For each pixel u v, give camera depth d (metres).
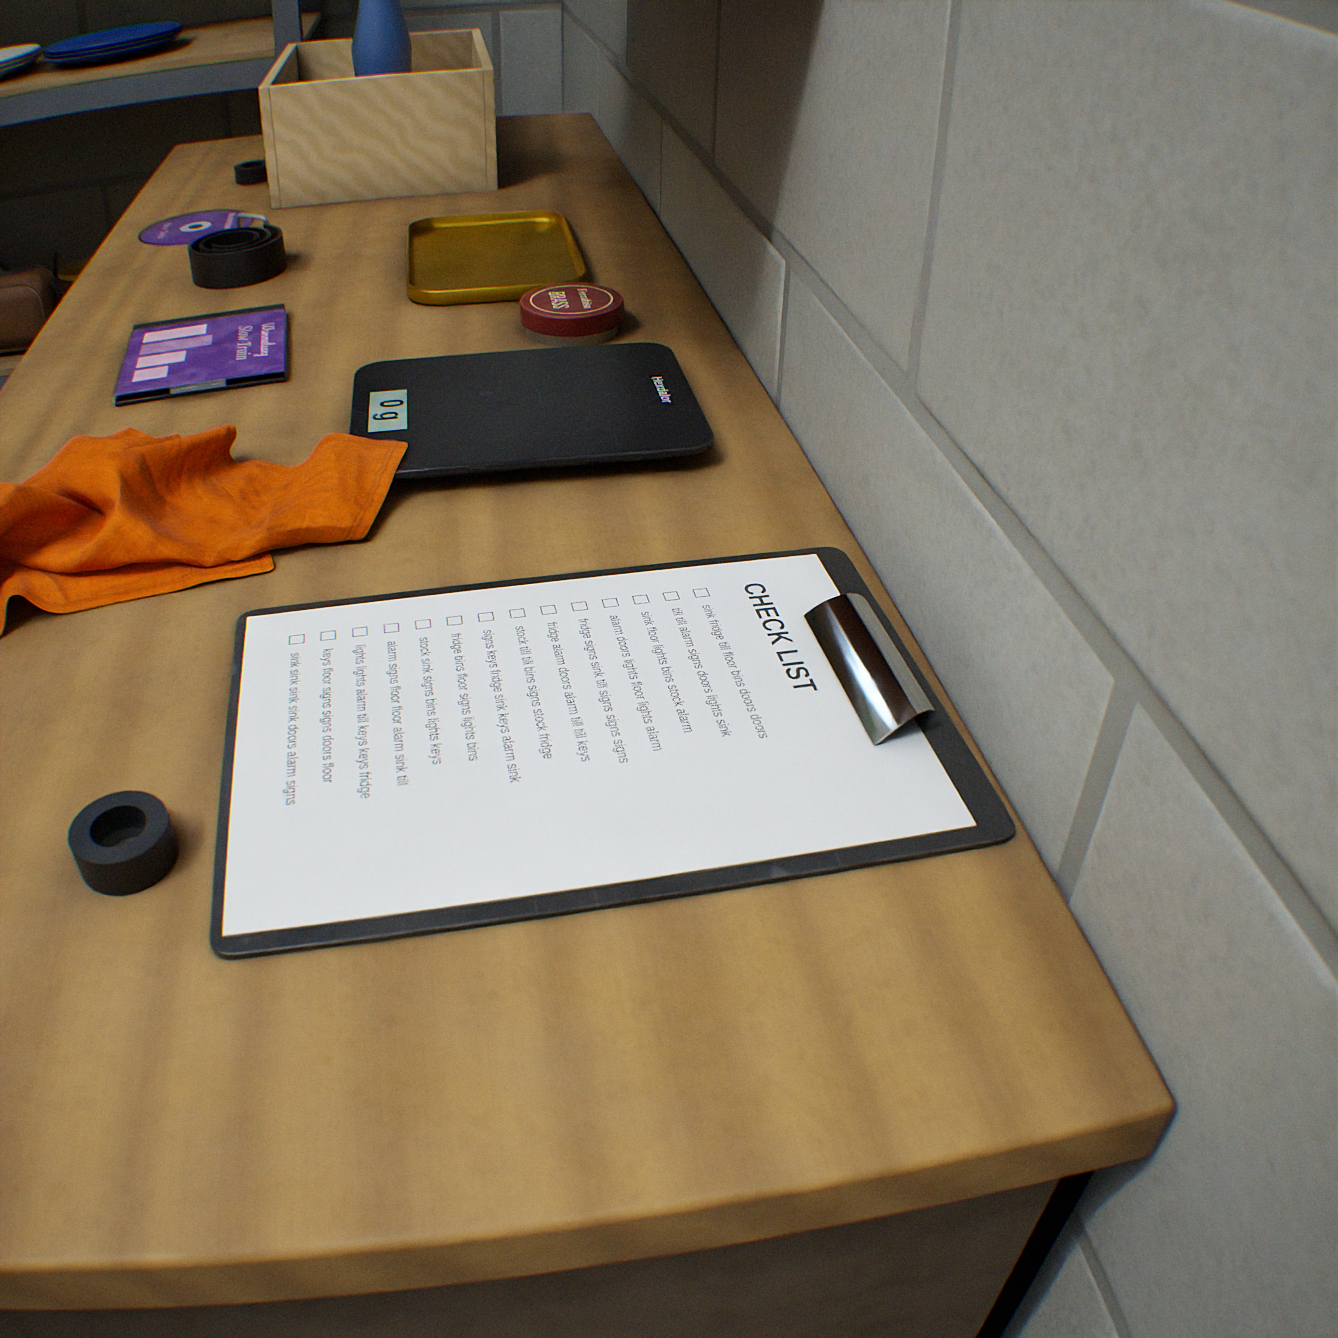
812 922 0.449
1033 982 0.428
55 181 1.786
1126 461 0.392
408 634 0.581
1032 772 0.492
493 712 0.536
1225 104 0.308
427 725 0.527
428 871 0.459
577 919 0.448
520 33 1.813
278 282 0.998
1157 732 0.394
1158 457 0.372
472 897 0.449
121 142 1.777
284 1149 0.365
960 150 0.484
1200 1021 0.377
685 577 0.625
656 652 0.573
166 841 0.453
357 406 0.753
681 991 0.423
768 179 0.777
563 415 0.744
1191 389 0.349
